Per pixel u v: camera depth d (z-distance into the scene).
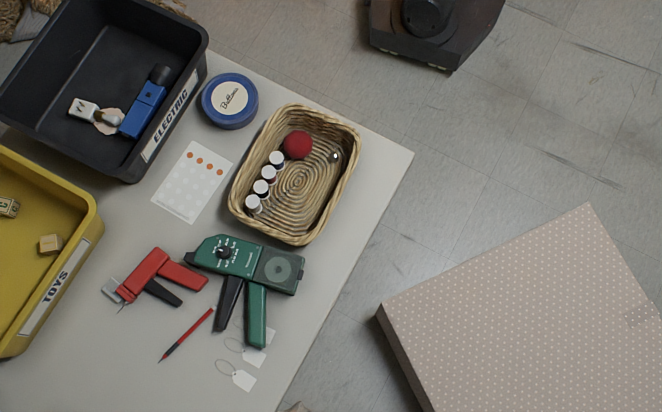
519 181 2.080
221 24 2.238
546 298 1.723
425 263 2.003
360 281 1.987
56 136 1.318
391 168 1.305
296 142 1.277
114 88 1.349
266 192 1.252
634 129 2.132
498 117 2.143
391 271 1.996
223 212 1.278
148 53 1.372
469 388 1.658
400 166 1.307
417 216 2.046
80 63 1.364
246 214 1.273
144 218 1.274
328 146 1.312
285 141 1.281
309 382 1.901
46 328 1.213
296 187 1.293
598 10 2.258
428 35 1.997
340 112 2.146
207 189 1.291
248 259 1.209
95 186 1.293
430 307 1.717
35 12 2.180
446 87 2.173
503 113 2.147
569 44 2.220
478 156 2.103
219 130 1.328
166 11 1.257
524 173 2.087
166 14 1.255
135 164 1.216
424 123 2.136
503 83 2.178
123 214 1.276
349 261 1.251
